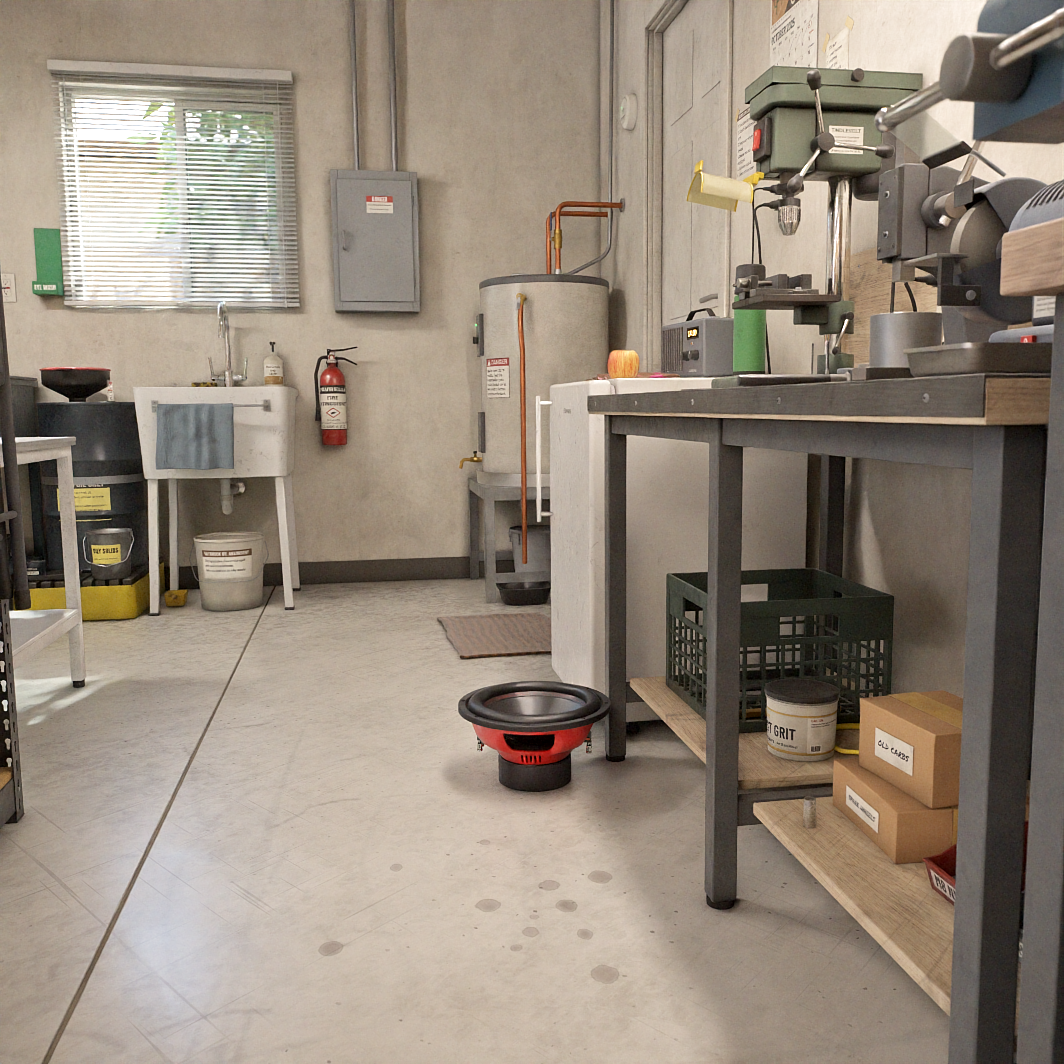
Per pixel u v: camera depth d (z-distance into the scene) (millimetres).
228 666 3037
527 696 2185
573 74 4394
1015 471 817
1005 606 830
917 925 1132
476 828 1854
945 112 1850
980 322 1280
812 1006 1297
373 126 4272
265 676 2919
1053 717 731
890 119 625
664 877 1655
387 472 4449
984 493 837
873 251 2079
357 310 4255
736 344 2366
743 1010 1290
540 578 4000
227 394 3717
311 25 4183
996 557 825
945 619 1898
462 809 1942
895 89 1894
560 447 2595
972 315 1267
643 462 2287
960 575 1846
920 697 1427
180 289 4181
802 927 1493
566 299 3924
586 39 4386
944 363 883
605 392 2253
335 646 3279
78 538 3856
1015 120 547
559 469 2617
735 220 2887
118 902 1588
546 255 4253
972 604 858
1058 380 715
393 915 1539
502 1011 1292
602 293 4043
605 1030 1251
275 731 2421
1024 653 838
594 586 2301
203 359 4258
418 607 3906
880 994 1322
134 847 1786
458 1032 1250
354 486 4430
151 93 4160
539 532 4240
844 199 1948
